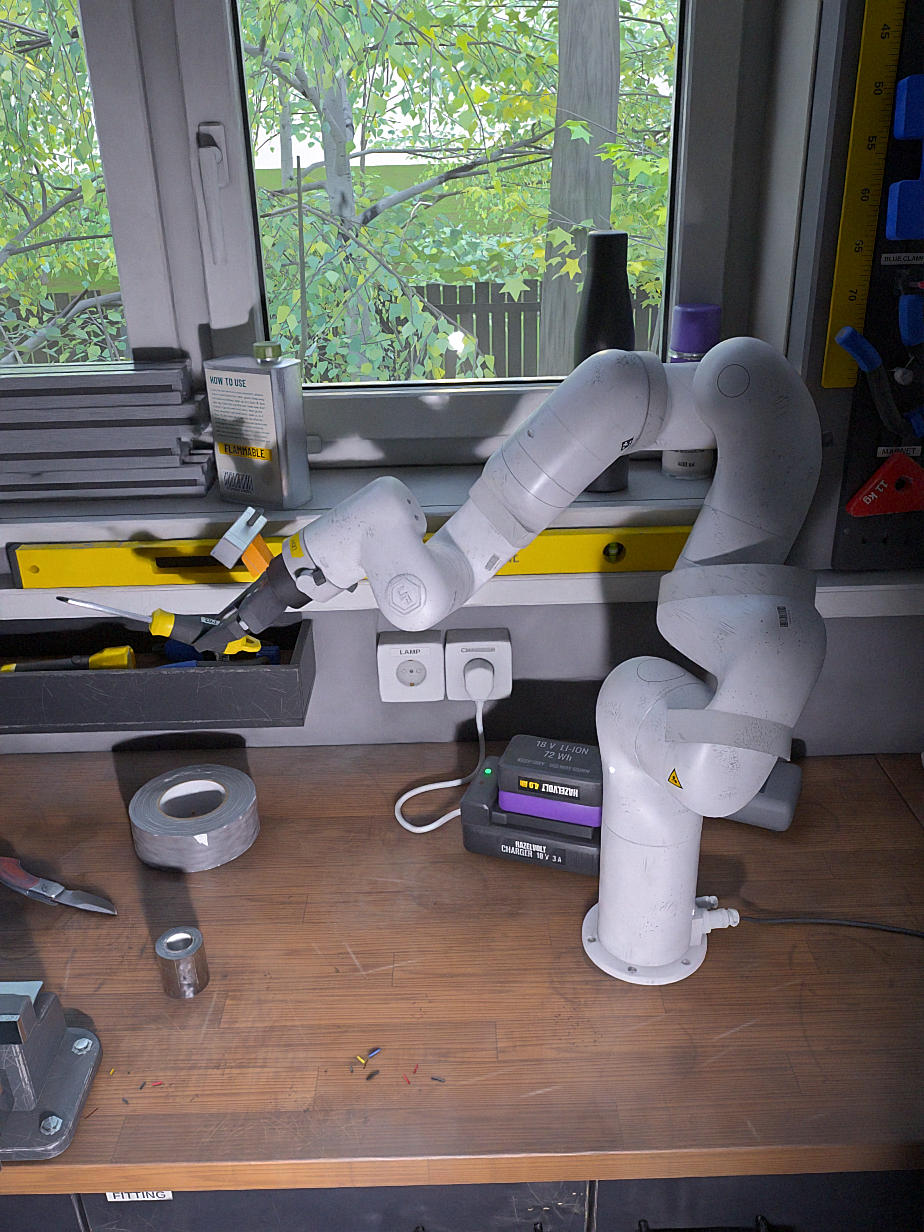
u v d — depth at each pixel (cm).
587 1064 92.2
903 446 117.3
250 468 126.7
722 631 84.2
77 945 107.4
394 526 98.3
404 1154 84.5
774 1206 89.5
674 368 99.9
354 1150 84.9
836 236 109.3
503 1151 84.5
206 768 128.0
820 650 84.1
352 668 137.0
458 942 106.5
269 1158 84.4
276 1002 99.7
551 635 135.3
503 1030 95.9
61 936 108.7
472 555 106.8
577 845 113.5
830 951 103.9
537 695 139.0
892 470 116.3
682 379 99.2
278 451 124.0
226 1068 92.8
